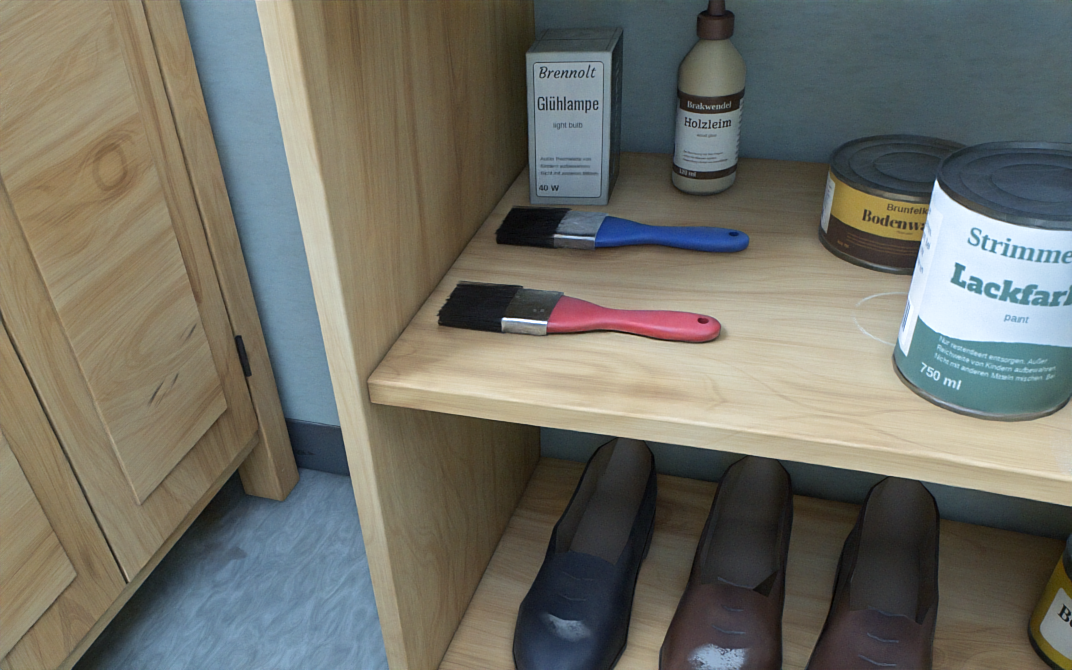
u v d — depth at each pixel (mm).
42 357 779
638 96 764
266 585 1099
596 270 649
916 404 499
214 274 975
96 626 927
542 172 716
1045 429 471
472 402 565
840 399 510
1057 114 645
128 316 860
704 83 648
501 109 715
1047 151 460
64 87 732
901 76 670
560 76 662
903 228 575
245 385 1072
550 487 1021
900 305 570
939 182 446
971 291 446
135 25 793
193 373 969
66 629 875
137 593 1119
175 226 902
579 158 700
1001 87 648
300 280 1042
